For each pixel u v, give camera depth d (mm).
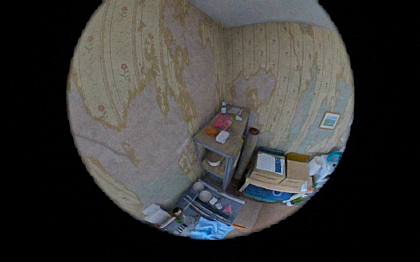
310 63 488
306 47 463
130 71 251
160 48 339
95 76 137
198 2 398
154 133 372
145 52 285
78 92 82
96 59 128
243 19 620
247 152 1007
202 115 732
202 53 609
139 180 263
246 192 817
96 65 133
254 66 842
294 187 406
